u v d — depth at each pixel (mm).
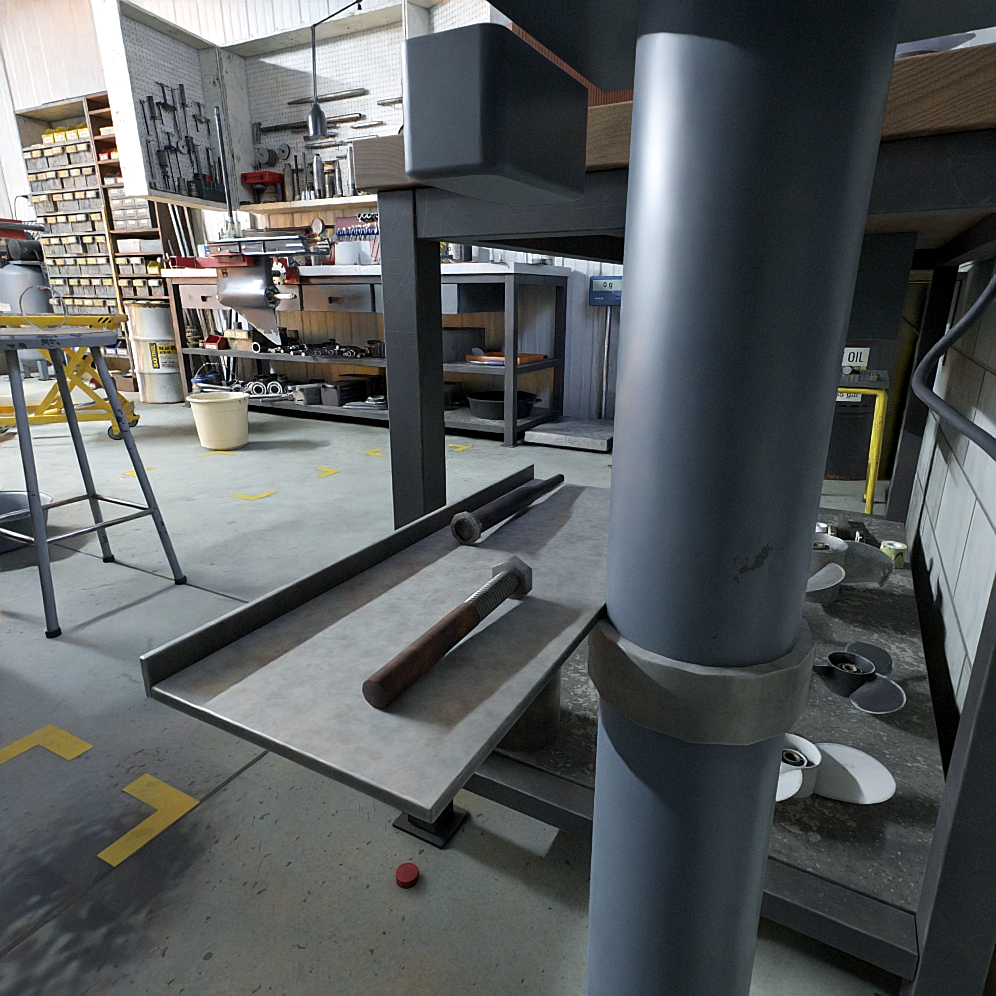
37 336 1375
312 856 899
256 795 1008
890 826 776
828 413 255
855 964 763
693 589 266
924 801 815
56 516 2272
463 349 3619
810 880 705
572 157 376
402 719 229
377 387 4422
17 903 839
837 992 733
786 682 275
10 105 5663
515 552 378
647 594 278
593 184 591
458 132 310
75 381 3340
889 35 216
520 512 448
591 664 320
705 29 215
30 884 865
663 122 232
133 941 788
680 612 270
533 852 905
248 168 4462
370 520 2234
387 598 320
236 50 4208
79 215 5097
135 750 1109
